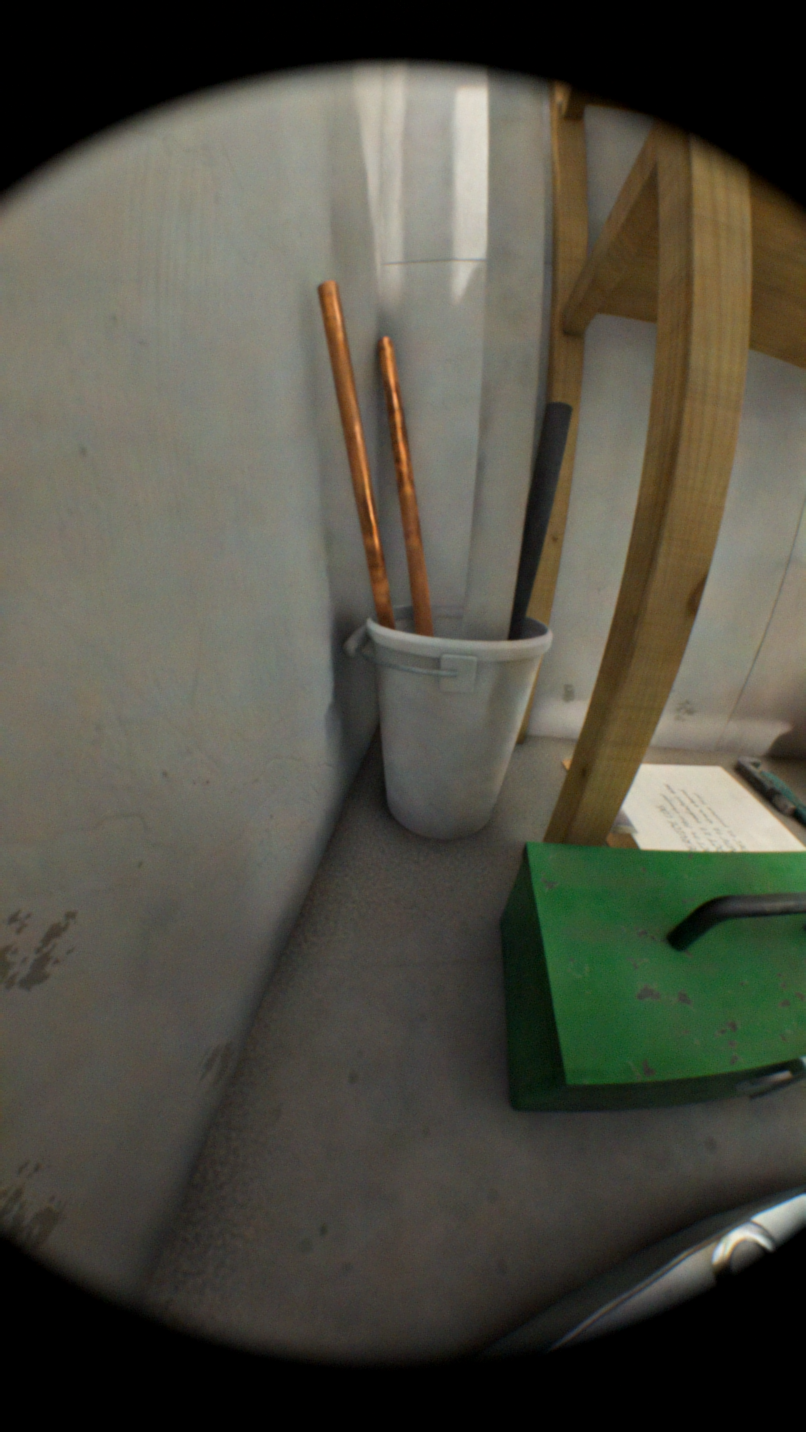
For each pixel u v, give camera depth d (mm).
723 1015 123
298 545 231
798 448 303
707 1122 129
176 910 136
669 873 208
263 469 172
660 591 166
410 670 263
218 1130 144
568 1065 117
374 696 567
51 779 81
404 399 389
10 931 65
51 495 70
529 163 104
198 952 151
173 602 125
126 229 55
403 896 312
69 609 83
